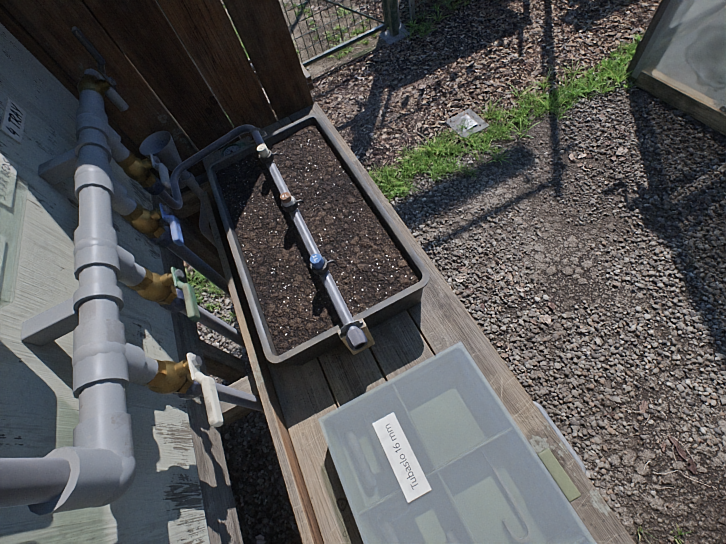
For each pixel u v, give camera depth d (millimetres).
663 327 1151
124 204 461
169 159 745
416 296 514
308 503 446
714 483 938
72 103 628
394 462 394
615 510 952
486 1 2304
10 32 553
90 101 511
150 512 357
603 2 2043
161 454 412
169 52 662
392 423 414
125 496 339
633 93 1668
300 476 464
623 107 1639
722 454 964
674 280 1211
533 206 1471
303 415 505
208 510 458
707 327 1116
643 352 1126
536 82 1777
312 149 679
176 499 399
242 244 596
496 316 1272
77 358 282
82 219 375
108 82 551
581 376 1128
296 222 554
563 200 1449
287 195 545
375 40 2347
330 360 537
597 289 1253
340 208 590
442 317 534
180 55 674
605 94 1695
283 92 816
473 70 1976
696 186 1361
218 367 1223
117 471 240
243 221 619
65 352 356
